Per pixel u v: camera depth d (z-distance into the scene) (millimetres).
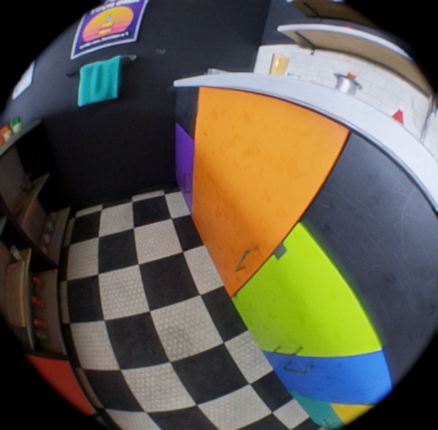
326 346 192
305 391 220
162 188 1289
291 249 274
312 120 167
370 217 129
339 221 174
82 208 954
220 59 670
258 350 561
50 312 301
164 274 794
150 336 533
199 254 929
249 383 415
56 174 630
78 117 511
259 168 307
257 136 283
